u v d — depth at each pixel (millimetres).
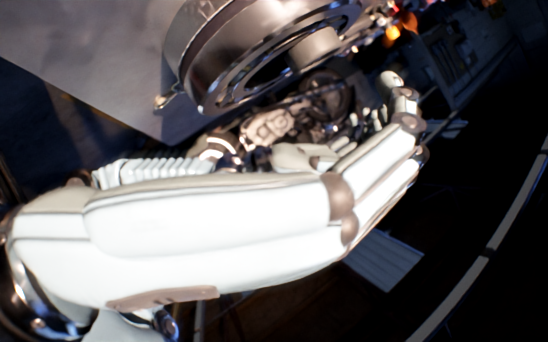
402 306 2220
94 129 2079
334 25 255
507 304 1897
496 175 4105
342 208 72
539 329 1483
